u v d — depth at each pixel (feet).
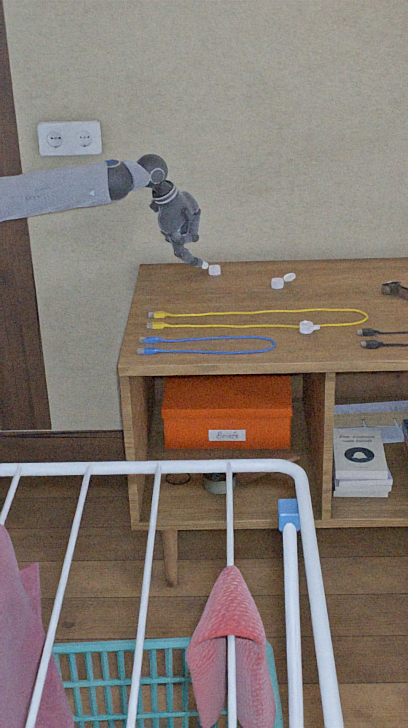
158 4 7.301
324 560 7.769
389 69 7.471
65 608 7.355
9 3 7.322
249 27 7.359
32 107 7.661
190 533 8.158
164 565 7.783
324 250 8.128
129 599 7.423
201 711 3.017
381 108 7.603
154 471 3.567
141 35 7.403
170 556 7.383
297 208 7.974
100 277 8.280
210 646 2.850
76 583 7.618
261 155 7.788
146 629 7.114
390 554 7.808
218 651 2.897
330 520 7.031
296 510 3.345
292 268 7.984
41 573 7.745
